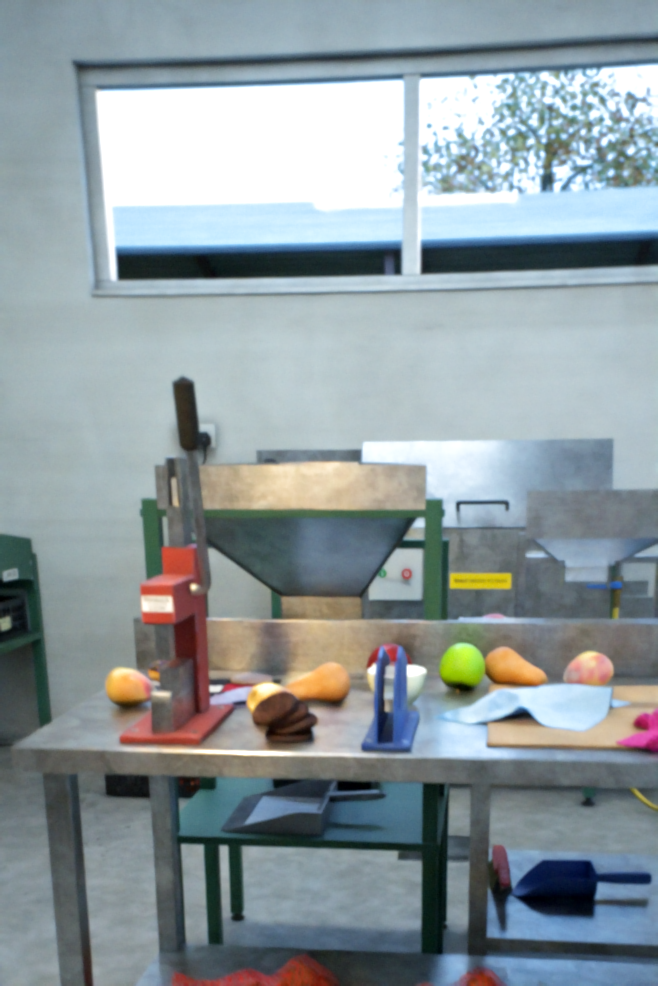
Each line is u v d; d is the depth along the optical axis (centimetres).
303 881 327.2
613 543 221.6
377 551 230.7
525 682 198.2
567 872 261.2
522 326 420.4
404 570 371.2
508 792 409.6
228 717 180.2
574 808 391.1
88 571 465.5
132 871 336.3
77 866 172.1
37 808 395.9
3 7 412.8
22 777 433.2
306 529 222.7
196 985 203.7
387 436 436.6
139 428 447.0
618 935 235.2
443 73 408.4
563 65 402.8
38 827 376.2
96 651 474.6
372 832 235.0
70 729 173.2
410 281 426.7
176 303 432.5
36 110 420.4
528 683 198.0
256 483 212.9
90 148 427.6
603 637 207.7
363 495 211.2
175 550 171.1
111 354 440.5
